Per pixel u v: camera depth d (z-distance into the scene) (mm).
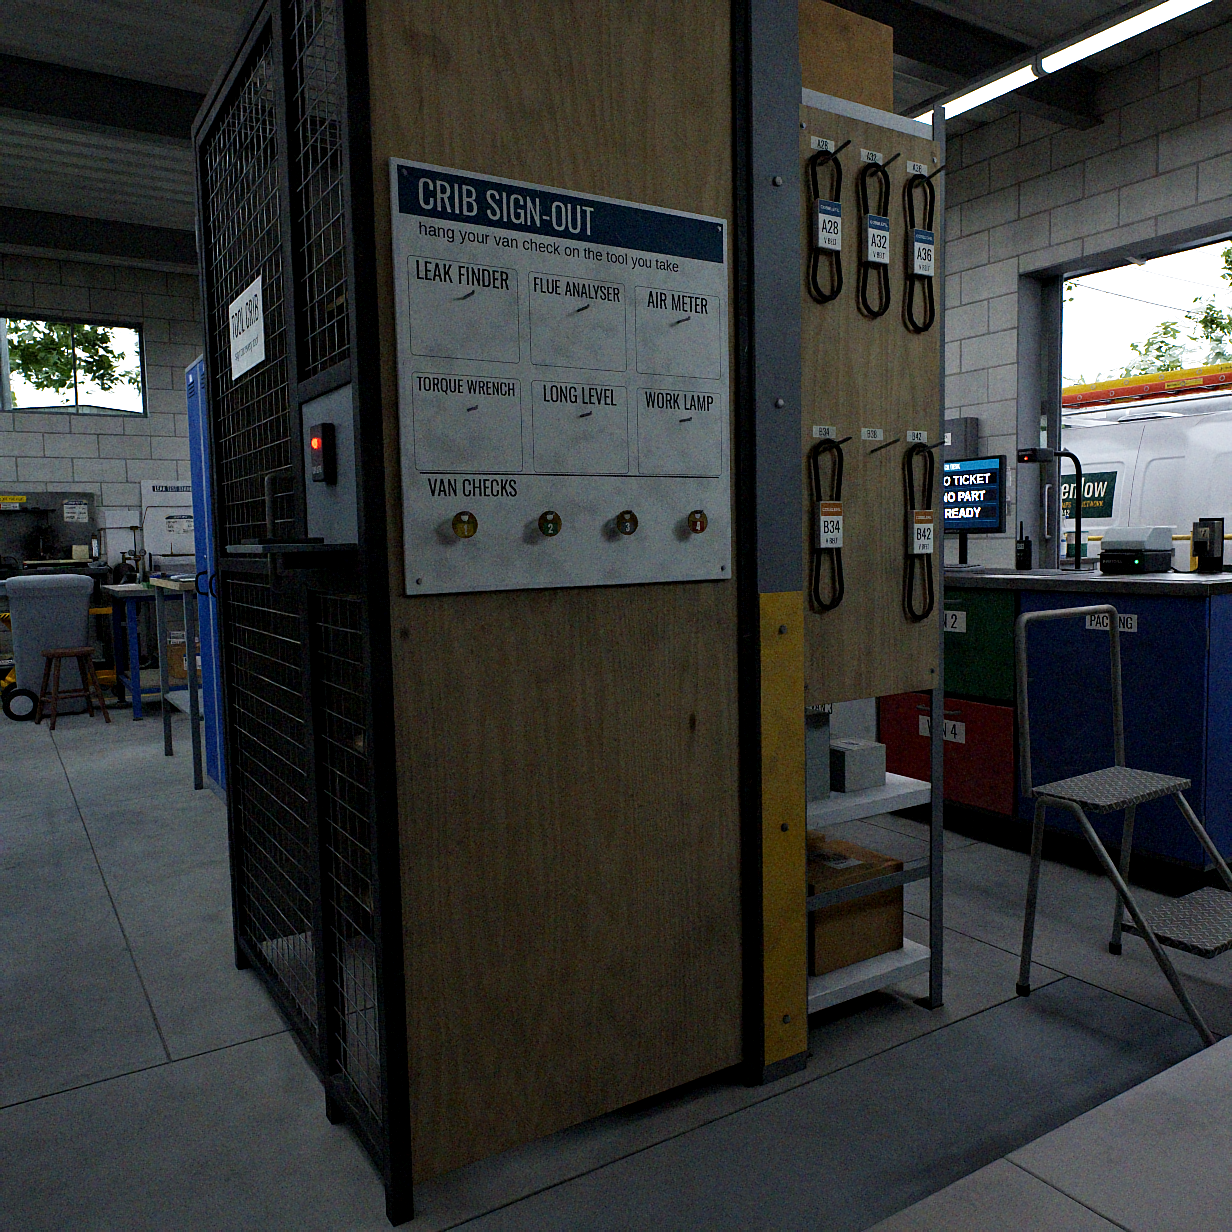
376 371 1480
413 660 1544
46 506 8265
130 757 5101
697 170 1774
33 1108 1924
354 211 1450
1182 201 4955
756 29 1802
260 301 1966
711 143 1787
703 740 1850
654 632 1779
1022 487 5857
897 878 2169
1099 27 3970
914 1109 1859
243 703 2519
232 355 2204
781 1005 1958
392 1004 1547
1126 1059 2017
